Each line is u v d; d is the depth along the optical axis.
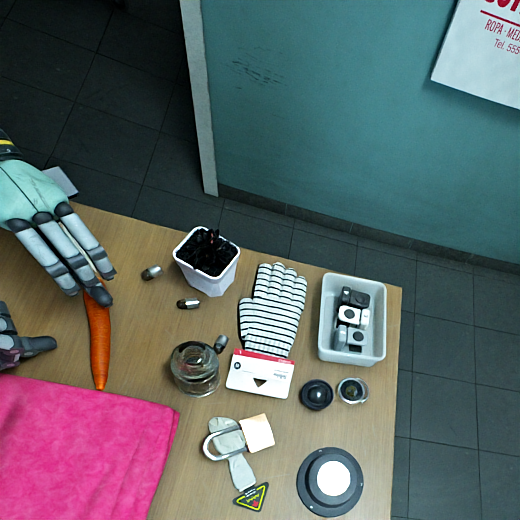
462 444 1.782
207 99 1.557
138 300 0.690
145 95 2.026
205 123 1.634
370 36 1.357
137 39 2.132
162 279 0.714
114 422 0.596
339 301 0.749
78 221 0.548
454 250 2.106
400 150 1.662
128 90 2.010
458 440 1.784
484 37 1.291
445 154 1.665
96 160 1.834
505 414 1.896
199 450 0.627
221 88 1.530
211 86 1.528
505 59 1.335
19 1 2.024
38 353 0.624
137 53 2.102
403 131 1.598
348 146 1.664
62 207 0.537
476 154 1.659
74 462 0.566
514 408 1.921
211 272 0.669
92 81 1.975
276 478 0.639
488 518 1.689
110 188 1.803
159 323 0.684
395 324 0.804
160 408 0.615
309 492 0.629
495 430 1.851
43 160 1.772
